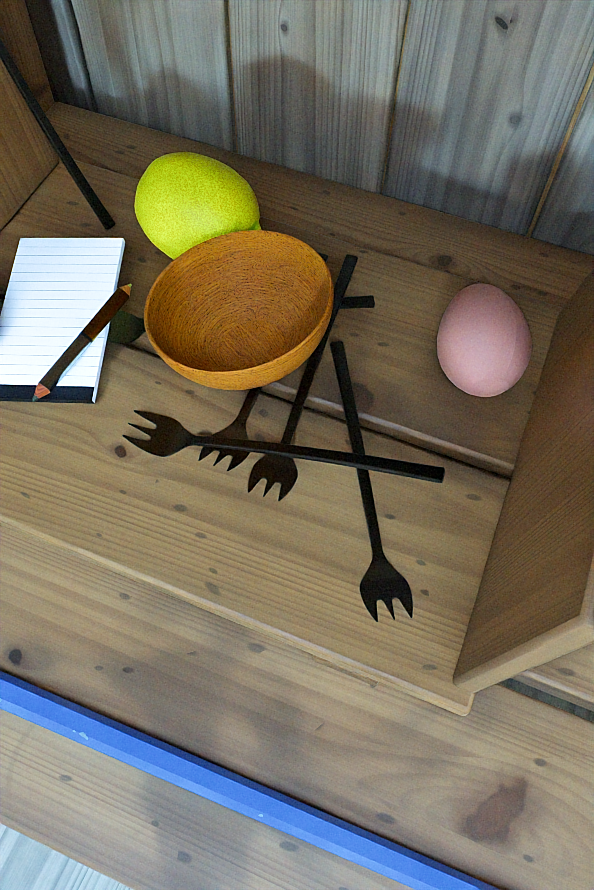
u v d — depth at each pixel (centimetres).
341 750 40.1
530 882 37.1
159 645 42.9
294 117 63.7
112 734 39.0
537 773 39.7
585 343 41.9
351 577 42.4
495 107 55.7
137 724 40.6
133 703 41.2
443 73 55.1
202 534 43.6
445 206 64.9
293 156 67.1
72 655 42.5
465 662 38.3
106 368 49.6
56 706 39.6
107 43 64.7
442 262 58.6
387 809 38.7
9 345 49.0
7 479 45.3
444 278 54.2
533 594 32.7
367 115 60.7
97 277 50.5
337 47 56.9
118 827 38.1
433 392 49.1
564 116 54.2
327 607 41.5
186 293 49.2
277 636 41.0
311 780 39.3
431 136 59.8
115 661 42.4
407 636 40.7
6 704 39.9
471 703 39.0
